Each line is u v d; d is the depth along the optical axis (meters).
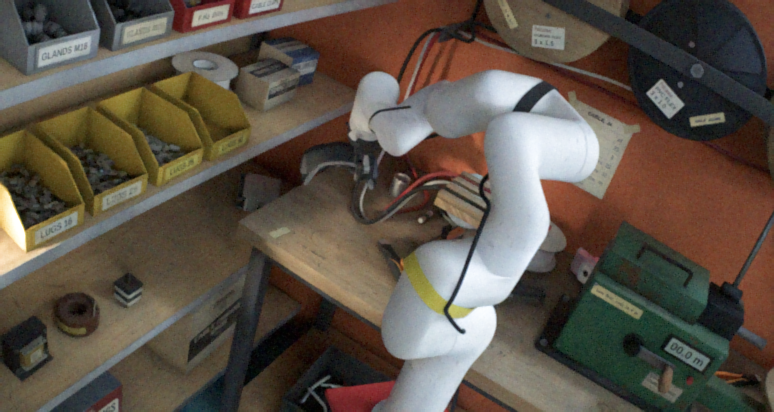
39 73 0.778
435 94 1.019
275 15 1.201
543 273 1.558
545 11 1.315
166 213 1.705
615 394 1.267
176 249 1.605
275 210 1.435
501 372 1.231
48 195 0.999
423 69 1.698
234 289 1.815
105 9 0.864
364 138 1.260
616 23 1.236
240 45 1.781
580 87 1.523
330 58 1.815
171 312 1.429
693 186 1.472
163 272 1.523
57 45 0.782
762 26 1.261
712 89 1.188
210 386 1.967
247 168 2.004
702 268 1.278
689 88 1.229
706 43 1.179
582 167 0.871
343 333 2.164
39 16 0.838
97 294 1.390
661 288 1.192
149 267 1.520
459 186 1.349
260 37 1.819
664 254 1.191
